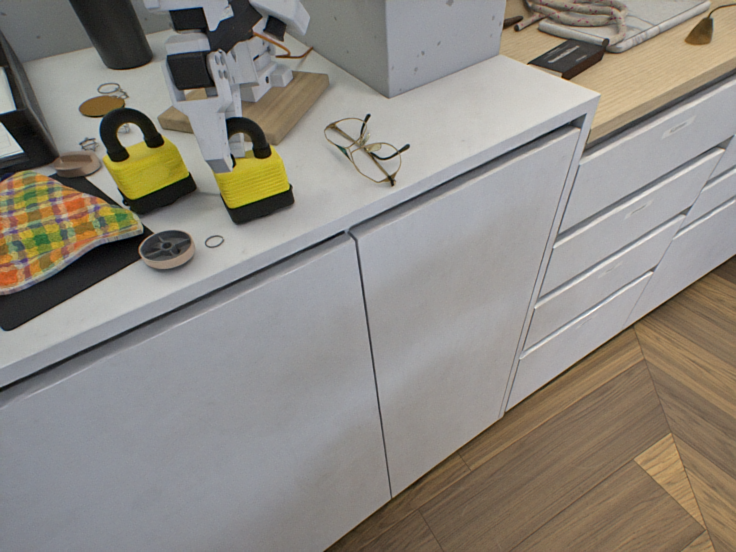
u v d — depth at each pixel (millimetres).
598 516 1138
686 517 1130
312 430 696
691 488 1171
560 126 631
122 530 576
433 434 1018
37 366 377
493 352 924
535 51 798
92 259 436
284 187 451
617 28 788
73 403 418
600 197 762
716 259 1466
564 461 1227
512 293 803
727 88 771
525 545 1106
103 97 663
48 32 771
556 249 792
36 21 756
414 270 591
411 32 588
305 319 526
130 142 585
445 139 544
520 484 1195
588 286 994
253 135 415
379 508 1178
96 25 690
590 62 732
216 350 476
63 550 536
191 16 363
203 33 373
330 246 489
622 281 1100
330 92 648
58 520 501
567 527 1126
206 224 465
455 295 693
